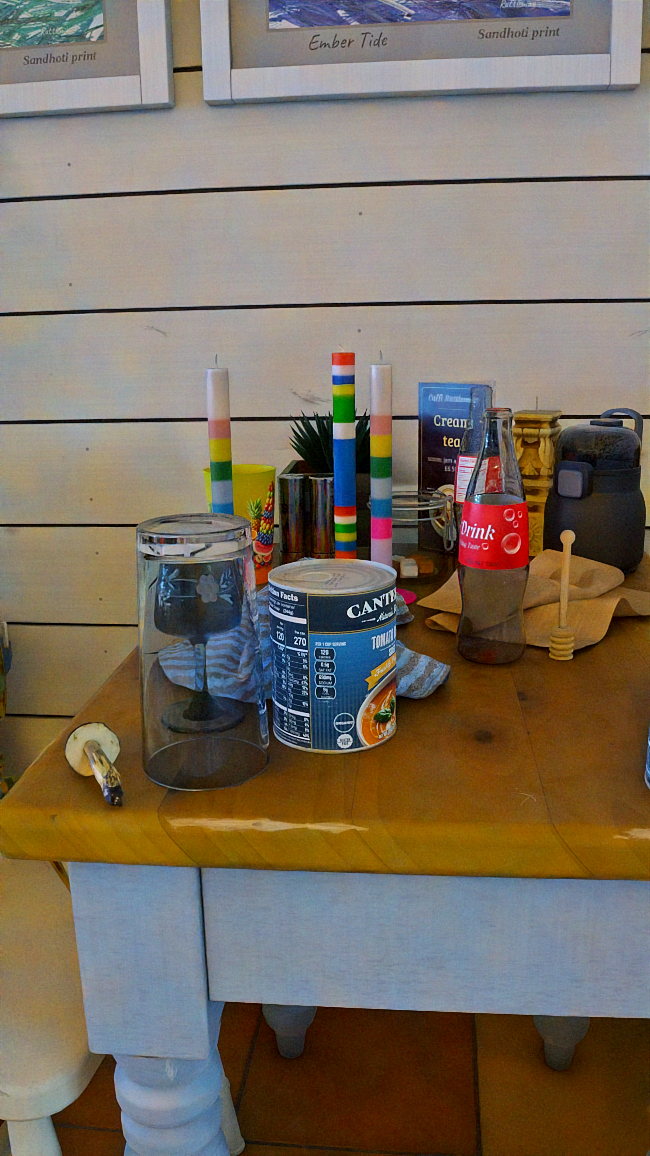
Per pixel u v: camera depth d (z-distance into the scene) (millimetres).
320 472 1245
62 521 1395
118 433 1351
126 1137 690
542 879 591
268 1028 1459
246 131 1227
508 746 645
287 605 624
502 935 604
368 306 1269
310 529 1109
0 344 1336
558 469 1057
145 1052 645
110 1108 1305
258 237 1260
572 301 1243
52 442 1365
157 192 1264
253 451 1337
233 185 1246
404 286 1256
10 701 1481
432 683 718
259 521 1050
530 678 769
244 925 620
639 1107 1286
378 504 968
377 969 619
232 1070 1374
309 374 1300
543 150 1194
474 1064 1378
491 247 1231
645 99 1165
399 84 1163
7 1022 833
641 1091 1314
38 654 1454
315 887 607
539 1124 1264
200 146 1238
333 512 1096
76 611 1429
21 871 1075
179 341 1307
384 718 650
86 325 1315
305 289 1271
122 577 1407
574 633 871
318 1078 1356
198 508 1367
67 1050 799
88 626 1435
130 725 691
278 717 658
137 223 1272
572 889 591
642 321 1234
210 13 1164
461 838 543
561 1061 1351
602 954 601
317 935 617
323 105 1208
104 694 752
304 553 1117
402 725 683
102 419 1354
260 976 629
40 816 567
